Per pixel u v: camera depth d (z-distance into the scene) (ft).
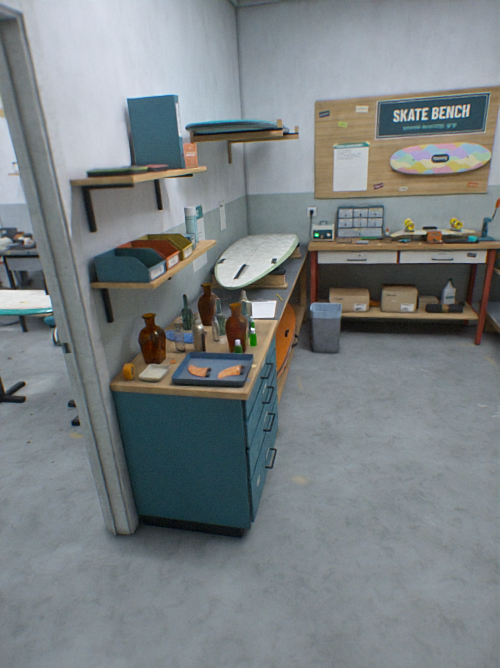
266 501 7.320
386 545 6.383
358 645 5.125
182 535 6.760
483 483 7.425
